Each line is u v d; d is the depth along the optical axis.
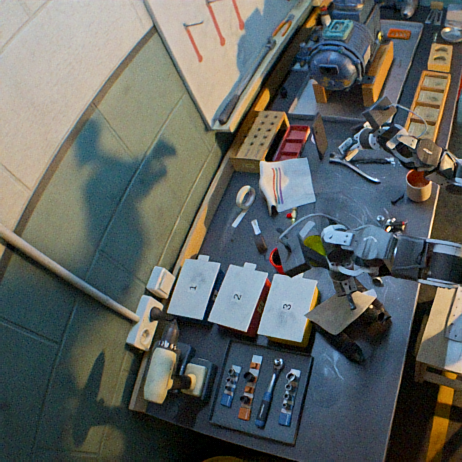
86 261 0.783
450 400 1.938
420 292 2.128
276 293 1.106
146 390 0.834
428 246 0.729
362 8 1.200
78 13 0.533
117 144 0.796
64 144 0.633
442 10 1.728
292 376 1.082
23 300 0.607
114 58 0.688
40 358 0.668
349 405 1.087
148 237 1.007
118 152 0.808
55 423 0.719
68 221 0.701
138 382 1.024
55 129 0.596
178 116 1.000
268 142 1.302
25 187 0.561
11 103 0.466
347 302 1.018
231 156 1.284
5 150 0.488
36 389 0.658
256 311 1.117
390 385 1.107
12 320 0.581
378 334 1.156
